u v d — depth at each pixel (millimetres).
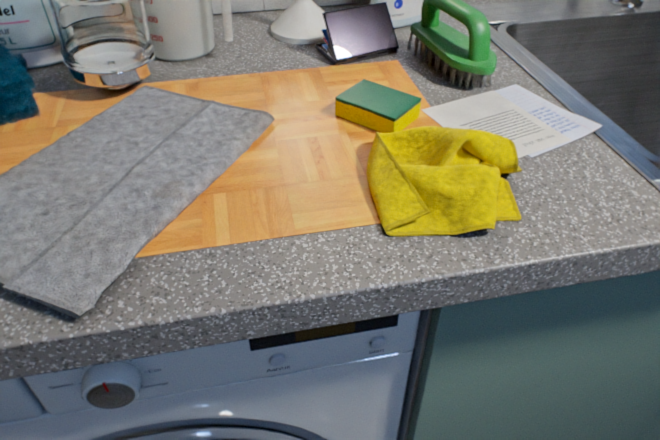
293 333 500
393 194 457
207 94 631
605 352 627
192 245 431
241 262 417
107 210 447
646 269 455
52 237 427
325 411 619
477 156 478
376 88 591
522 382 634
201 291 394
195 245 431
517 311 530
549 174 506
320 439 680
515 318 538
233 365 515
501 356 583
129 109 587
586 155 530
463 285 417
